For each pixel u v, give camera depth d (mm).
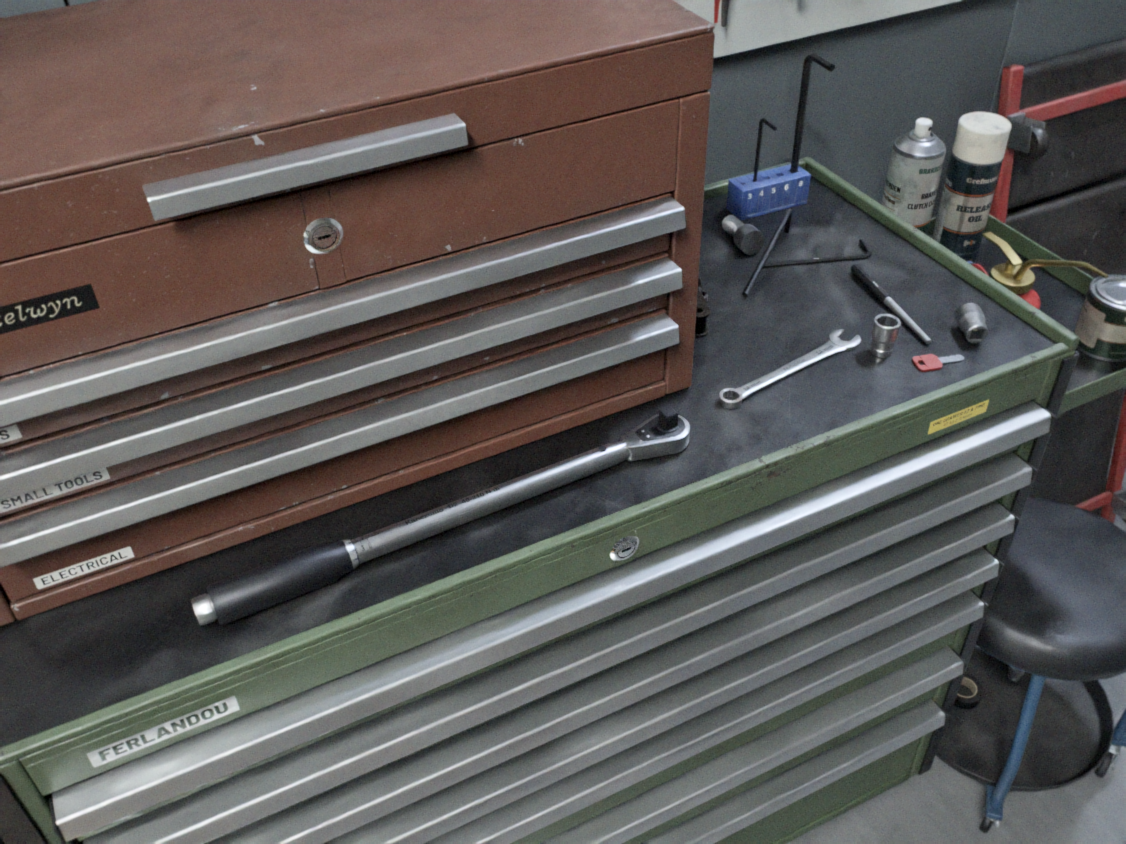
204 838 870
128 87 762
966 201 1403
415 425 892
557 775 1070
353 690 868
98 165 678
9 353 723
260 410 813
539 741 1016
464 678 953
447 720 934
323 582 862
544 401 981
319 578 858
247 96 745
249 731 841
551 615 922
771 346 1111
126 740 802
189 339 766
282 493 904
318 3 882
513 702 959
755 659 1156
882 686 1351
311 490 917
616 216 883
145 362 748
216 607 827
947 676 1373
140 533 861
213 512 882
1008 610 1492
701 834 1329
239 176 704
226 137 704
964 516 1205
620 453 965
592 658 980
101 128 711
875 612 1200
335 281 805
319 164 723
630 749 1161
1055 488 2063
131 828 862
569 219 877
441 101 759
